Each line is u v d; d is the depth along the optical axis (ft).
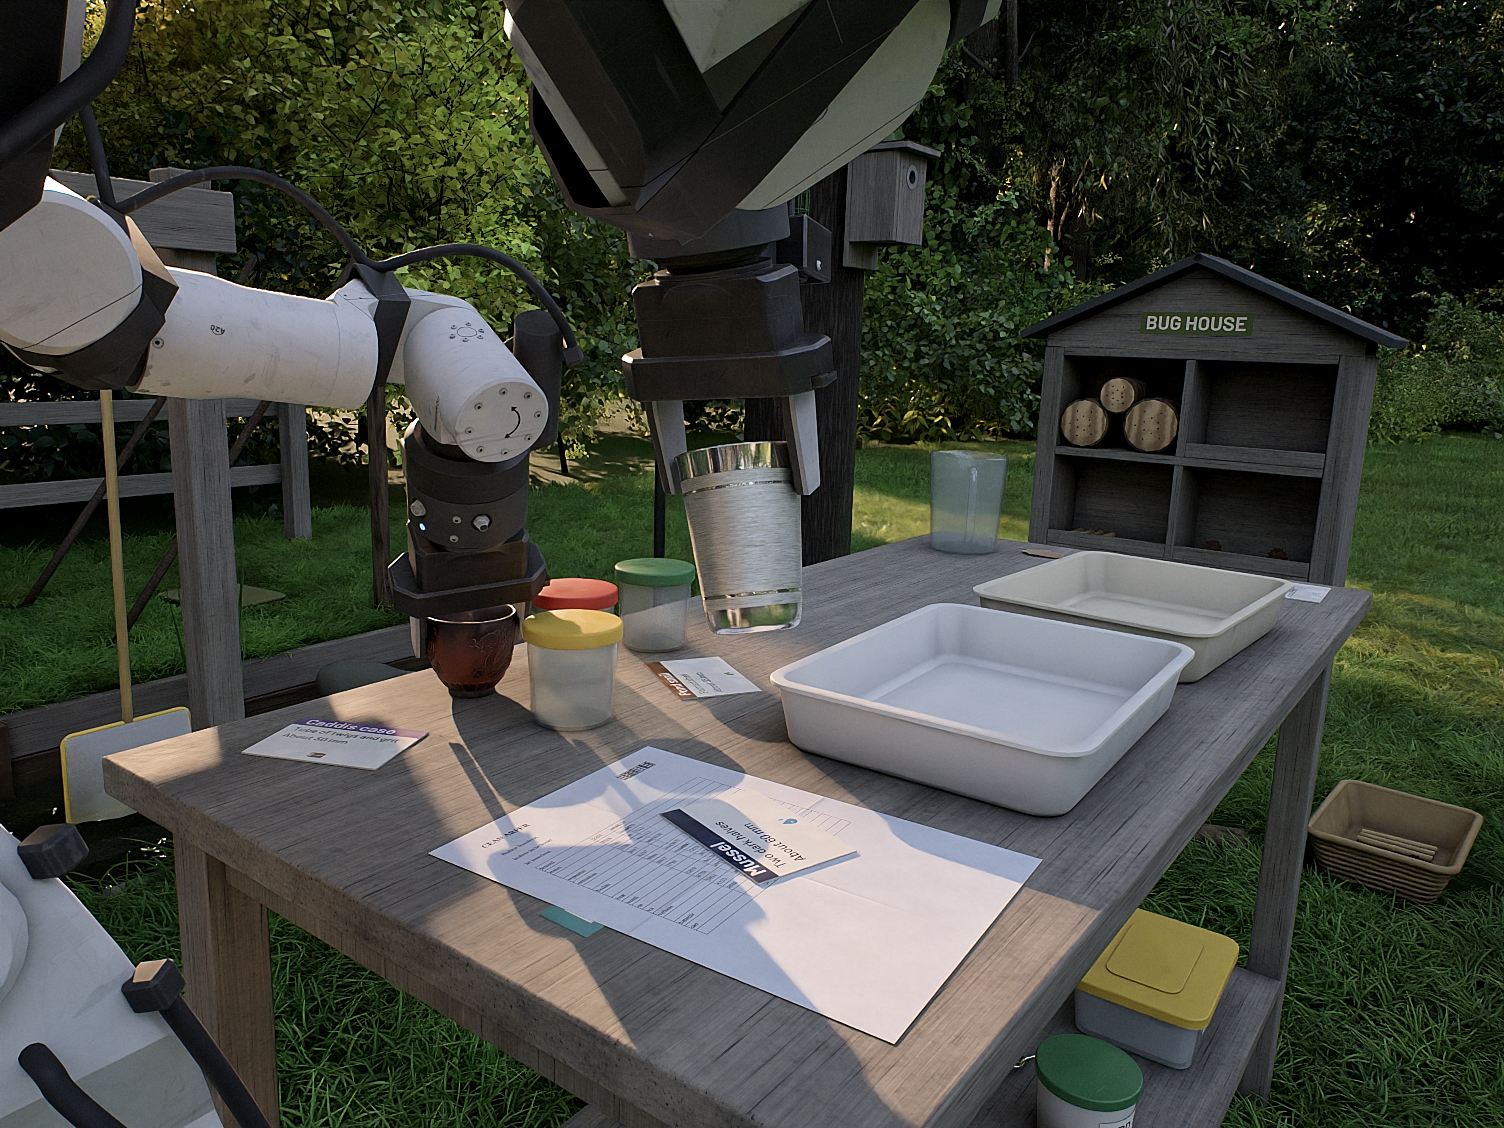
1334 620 4.117
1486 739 9.897
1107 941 1.978
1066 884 2.032
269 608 12.966
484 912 1.869
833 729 2.547
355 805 2.268
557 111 0.965
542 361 2.457
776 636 3.646
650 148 0.912
